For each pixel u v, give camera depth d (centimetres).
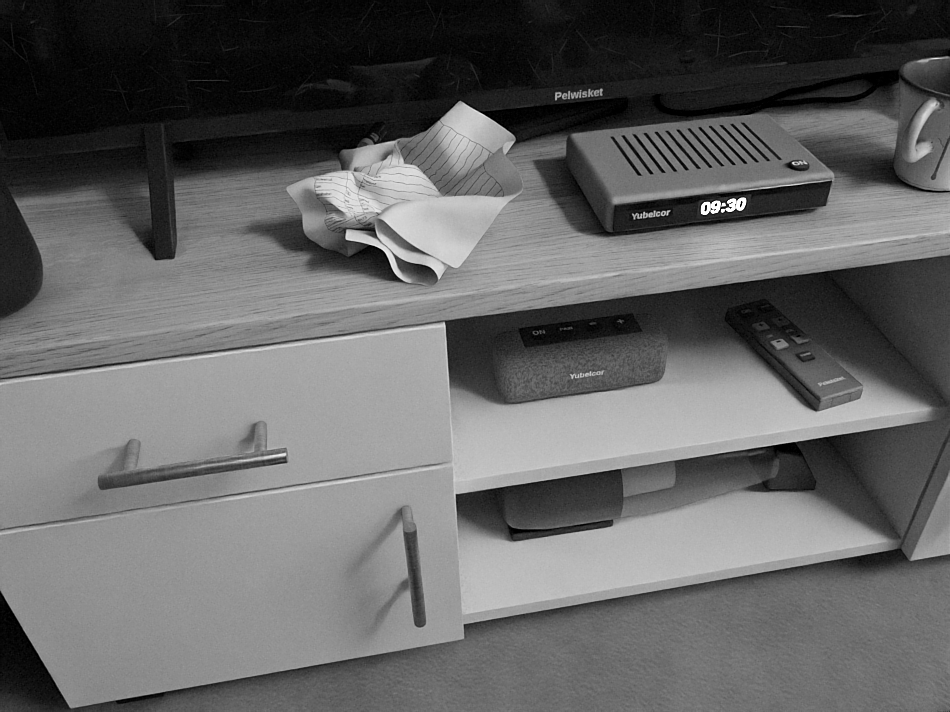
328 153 82.8
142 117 70.6
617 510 95.5
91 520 71.1
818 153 79.9
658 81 76.8
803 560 96.6
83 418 64.6
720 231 69.6
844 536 98.0
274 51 69.3
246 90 70.7
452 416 87.2
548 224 71.2
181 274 66.8
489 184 68.1
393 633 87.9
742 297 101.9
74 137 70.6
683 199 67.7
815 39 77.0
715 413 86.5
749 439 84.1
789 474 100.5
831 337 95.5
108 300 64.3
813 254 67.6
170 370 63.4
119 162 82.5
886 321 94.9
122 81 68.6
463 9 69.9
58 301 64.4
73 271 67.5
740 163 70.9
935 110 68.1
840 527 99.0
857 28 77.0
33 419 63.9
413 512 77.4
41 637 78.7
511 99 75.4
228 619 81.9
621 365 86.6
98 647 81.0
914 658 94.5
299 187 66.1
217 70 69.4
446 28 70.6
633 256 67.0
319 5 67.8
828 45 77.5
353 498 75.0
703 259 66.4
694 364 92.5
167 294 64.7
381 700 92.4
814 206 70.4
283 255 68.6
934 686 91.9
